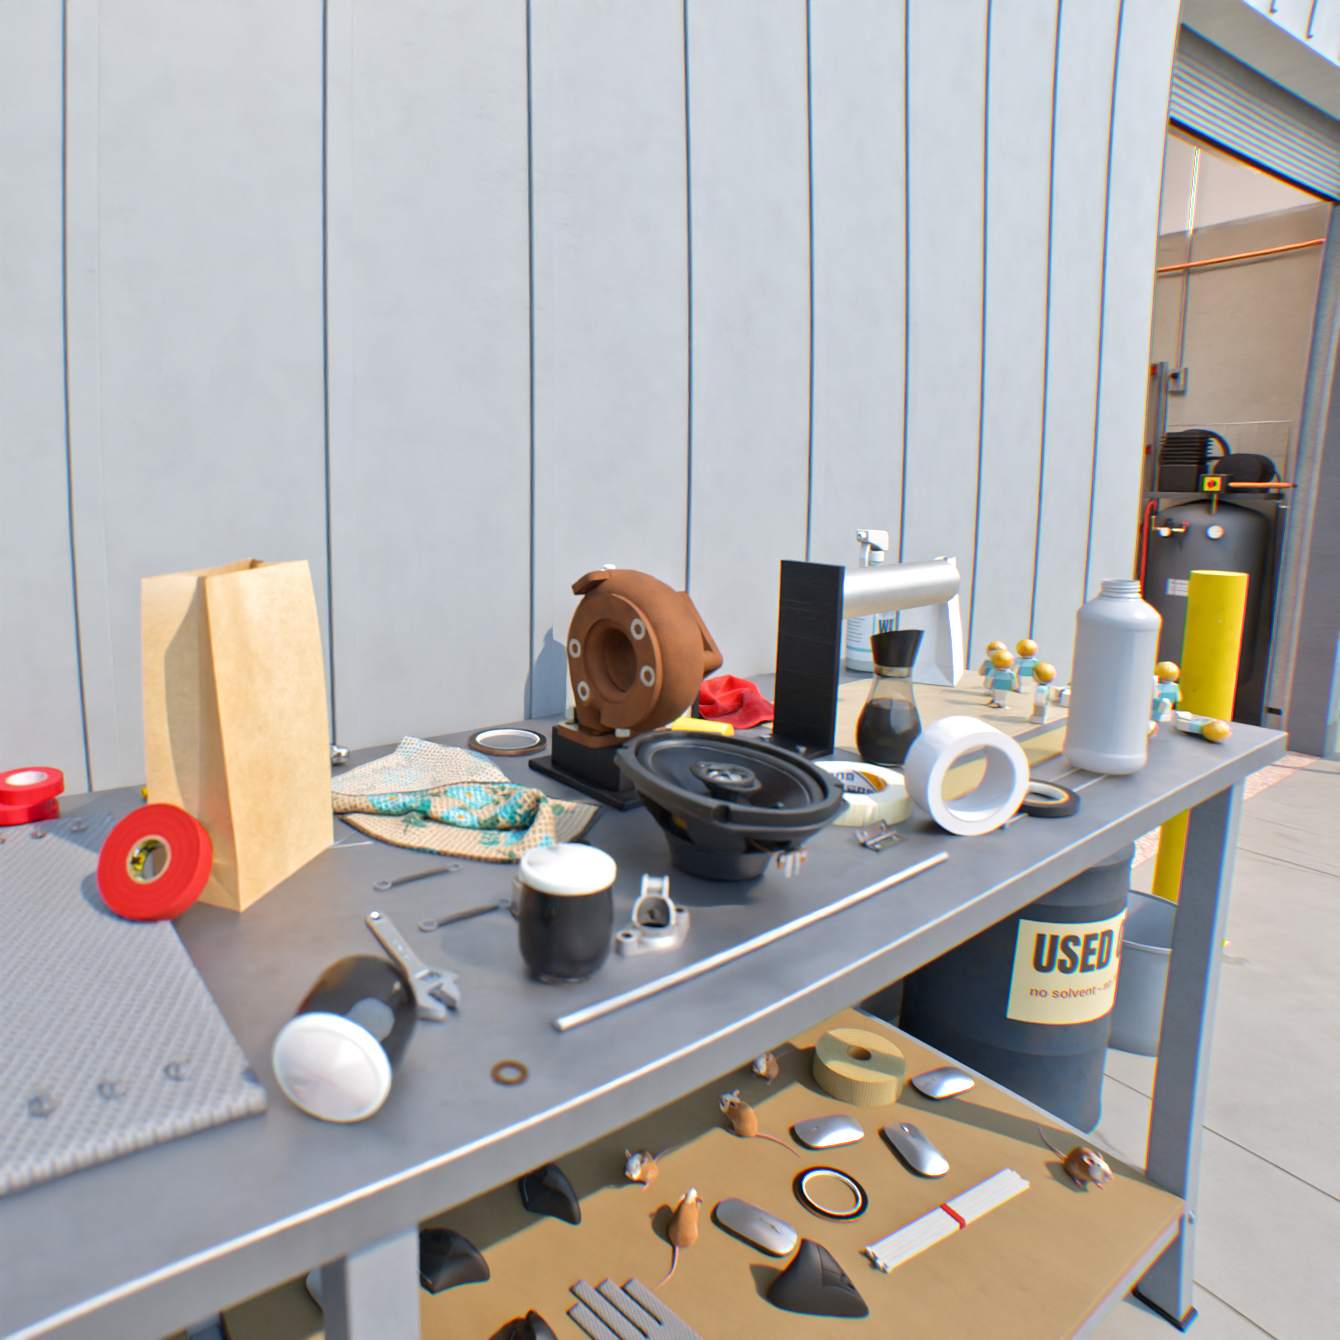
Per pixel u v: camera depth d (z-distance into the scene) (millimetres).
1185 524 3836
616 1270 1073
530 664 1256
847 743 1099
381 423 1102
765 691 1376
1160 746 1038
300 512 1062
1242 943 2129
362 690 1129
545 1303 1027
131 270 931
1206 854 1112
